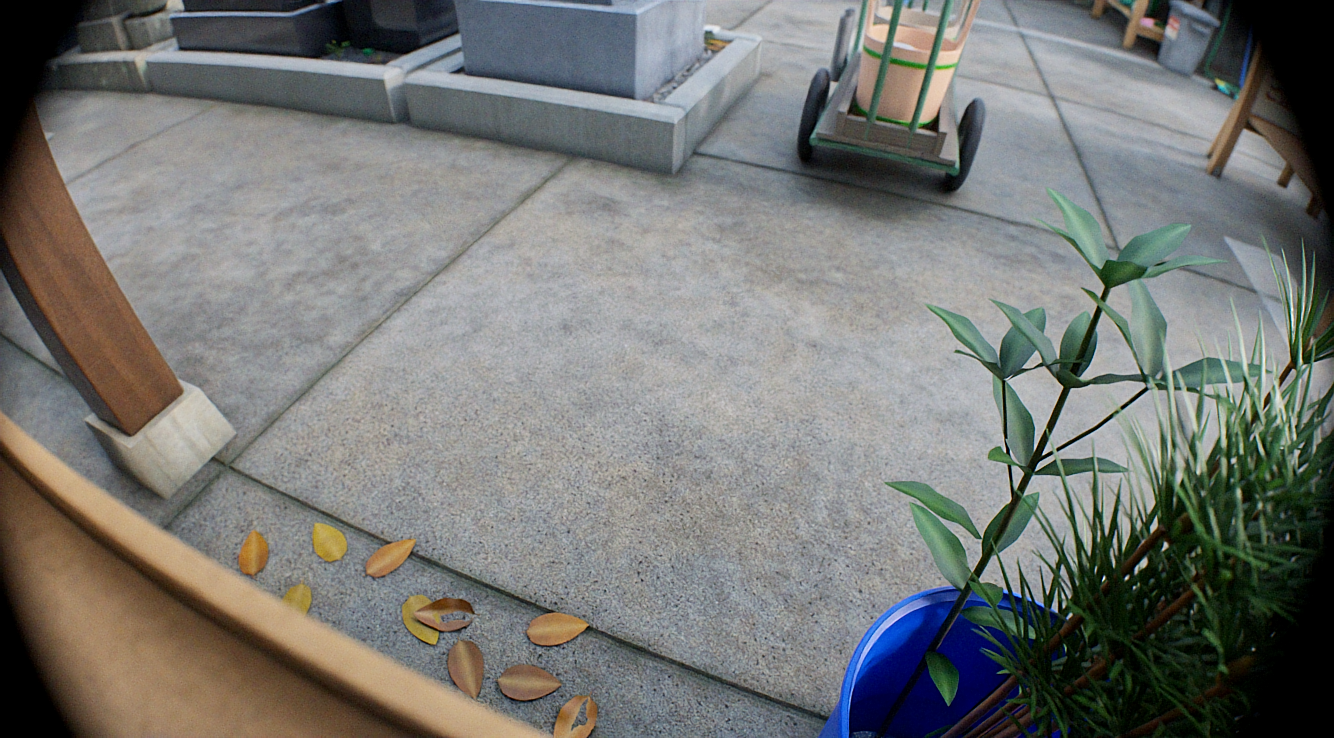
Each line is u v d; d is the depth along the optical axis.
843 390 1.062
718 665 0.711
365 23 2.021
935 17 1.573
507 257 1.333
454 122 1.803
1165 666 0.220
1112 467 0.325
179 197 1.527
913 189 1.661
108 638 0.131
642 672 0.702
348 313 1.172
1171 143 2.171
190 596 0.131
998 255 1.424
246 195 1.530
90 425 0.801
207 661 0.131
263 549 0.790
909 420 1.015
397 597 0.756
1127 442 0.991
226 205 1.491
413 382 1.039
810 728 0.660
